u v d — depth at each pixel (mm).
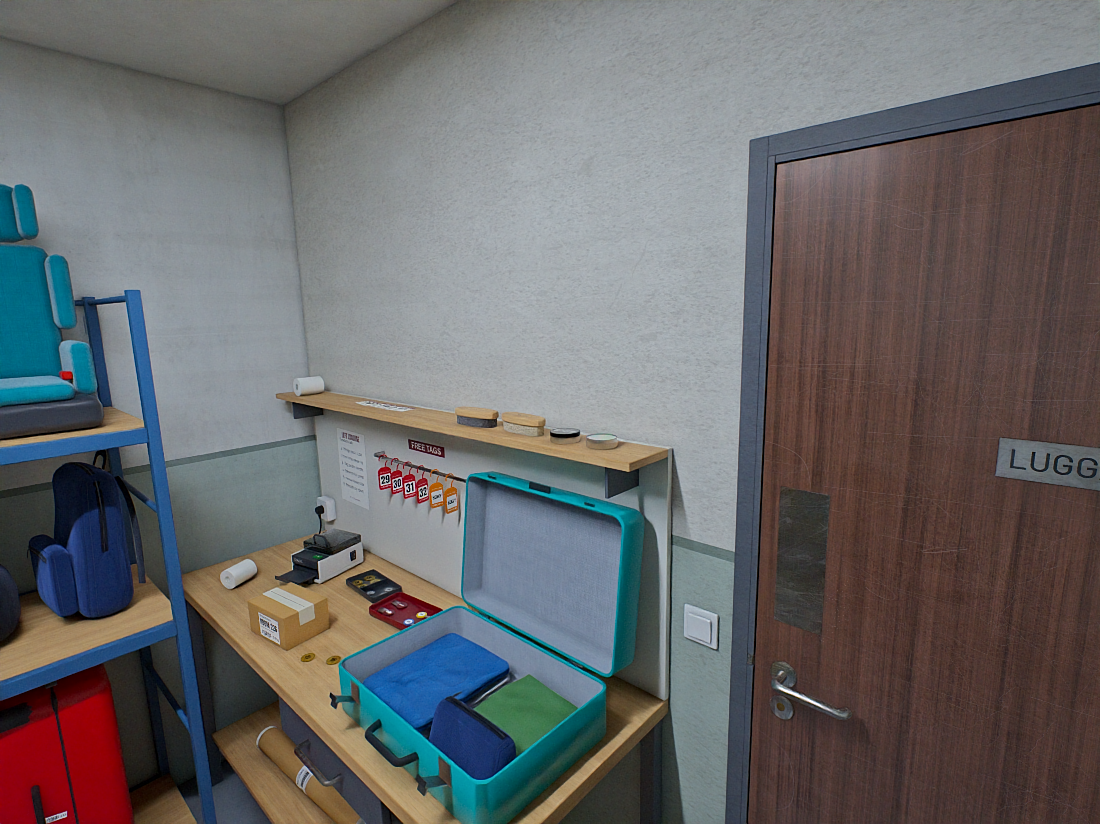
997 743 921
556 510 1452
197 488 2155
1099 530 802
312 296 2304
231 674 2316
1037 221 800
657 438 1288
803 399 1050
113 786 1593
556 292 1428
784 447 1086
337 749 1257
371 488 2162
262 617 1642
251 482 2298
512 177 1473
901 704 1011
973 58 829
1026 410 837
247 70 1915
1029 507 851
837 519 1040
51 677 1416
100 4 1494
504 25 1418
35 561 1620
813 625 1097
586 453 1222
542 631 1443
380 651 1428
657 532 1301
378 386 2062
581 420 1433
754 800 1241
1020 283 821
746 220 1083
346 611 1802
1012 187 812
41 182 1751
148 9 1523
